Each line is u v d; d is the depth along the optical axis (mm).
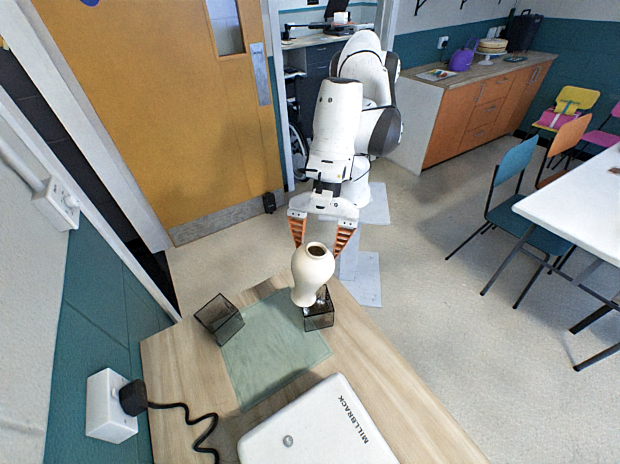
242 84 1622
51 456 305
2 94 512
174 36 1328
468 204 2322
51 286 435
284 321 690
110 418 381
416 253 1942
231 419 541
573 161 2757
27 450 282
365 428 442
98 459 373
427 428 517
